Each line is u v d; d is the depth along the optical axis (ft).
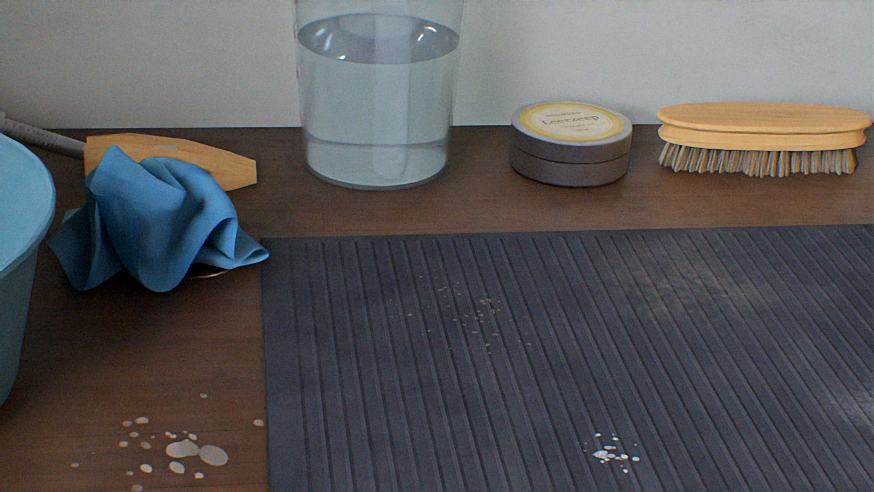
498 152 3.200
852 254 2.769
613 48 3.322
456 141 3.249
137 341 2.368
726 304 2.556
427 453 2.087
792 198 3.038
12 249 2.312
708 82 3.397
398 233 2.792
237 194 2.926
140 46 3.165
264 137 3.218
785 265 2.709
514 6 3.240
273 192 2.944
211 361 2.320
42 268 2.590
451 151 3.193
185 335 2.393
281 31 3.193
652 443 2.138
